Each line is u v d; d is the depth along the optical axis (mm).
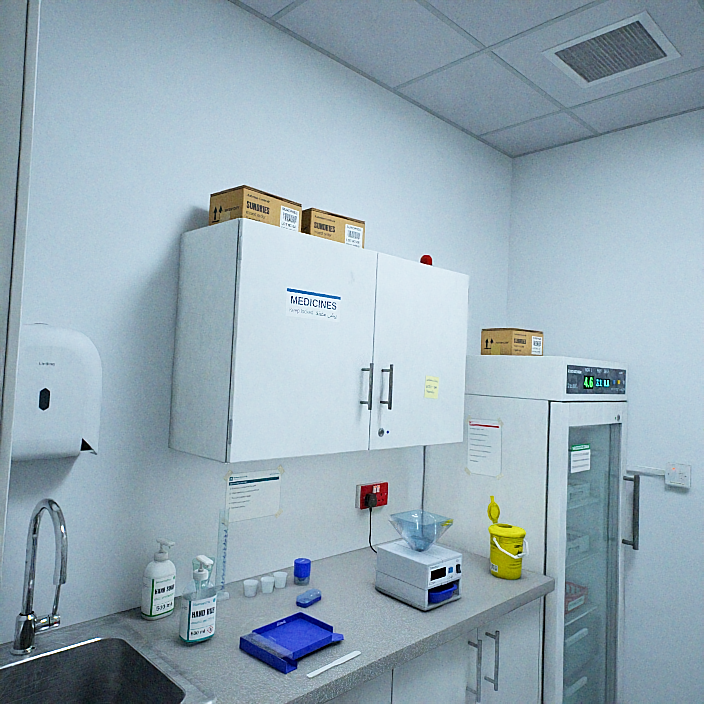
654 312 2454
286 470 1969
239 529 1838
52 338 1339
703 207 2351
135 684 1354
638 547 2387
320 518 2076
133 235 1597
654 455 2421
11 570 1395
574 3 1753
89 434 1397
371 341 1792
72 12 1490
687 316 2366
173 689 1240
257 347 1495
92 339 1521
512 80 2211
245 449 1470
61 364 1351
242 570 1847
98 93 1533
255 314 1490
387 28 1915
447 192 2601
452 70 2157
